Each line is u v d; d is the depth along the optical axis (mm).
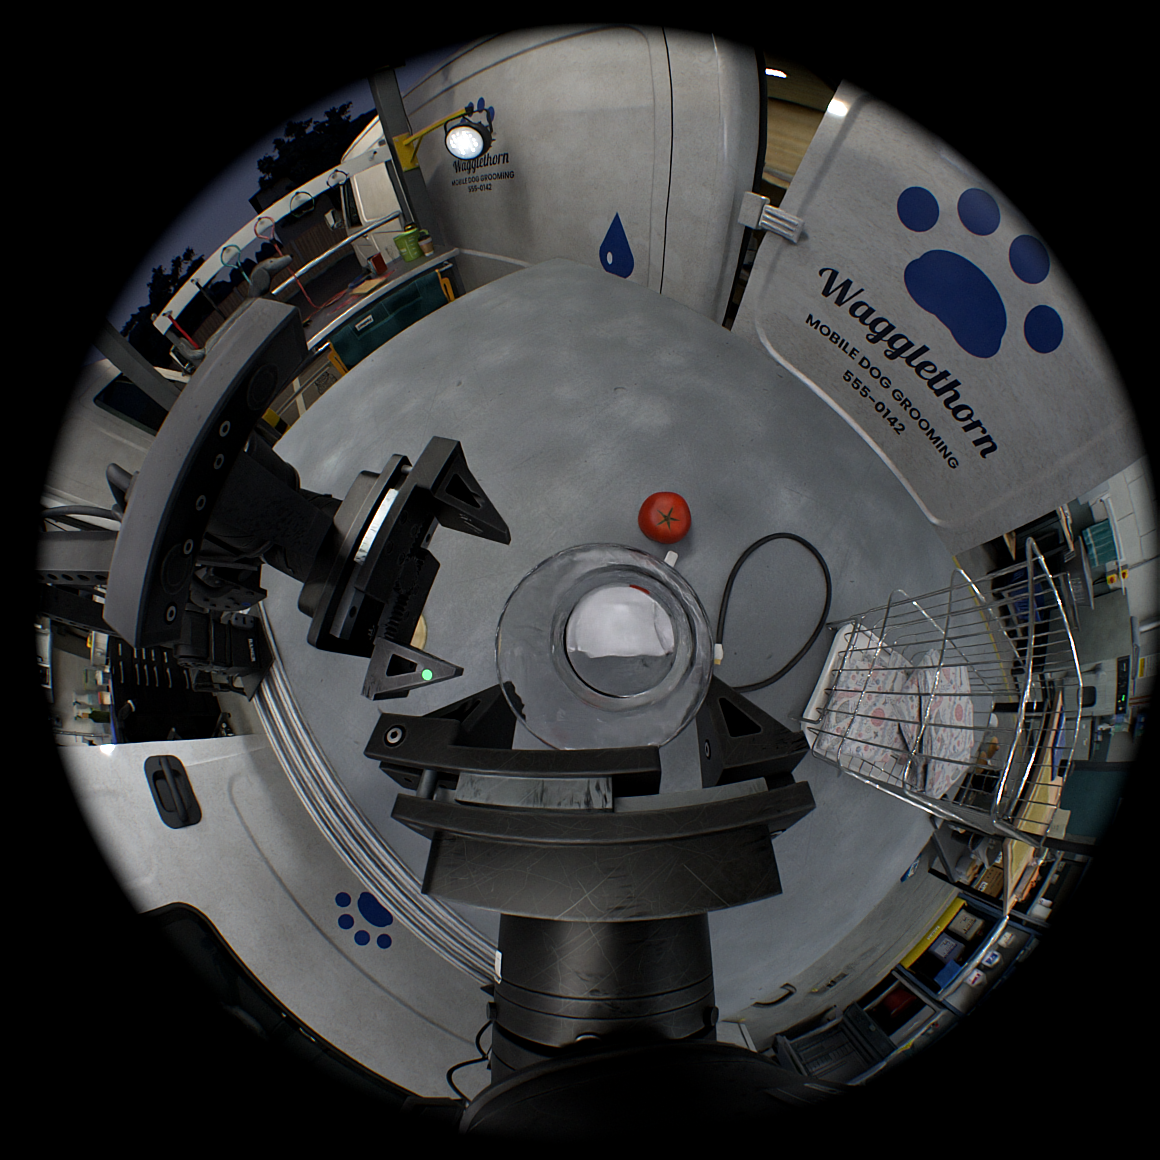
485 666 376
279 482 86
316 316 738
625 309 531
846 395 571
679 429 450
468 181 544
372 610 152
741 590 394
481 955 259
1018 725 62
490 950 255
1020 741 900
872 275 273
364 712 360
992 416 244
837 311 415
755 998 211
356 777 337
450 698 367
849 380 532
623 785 72
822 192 176
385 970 292
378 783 337
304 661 374
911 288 224
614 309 531
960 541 482
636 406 460
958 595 387
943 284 154
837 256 297
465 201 668
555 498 424
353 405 489
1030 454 189
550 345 501
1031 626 74
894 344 360
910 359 351
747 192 279
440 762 71
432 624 388
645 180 365
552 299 547
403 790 336
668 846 54
